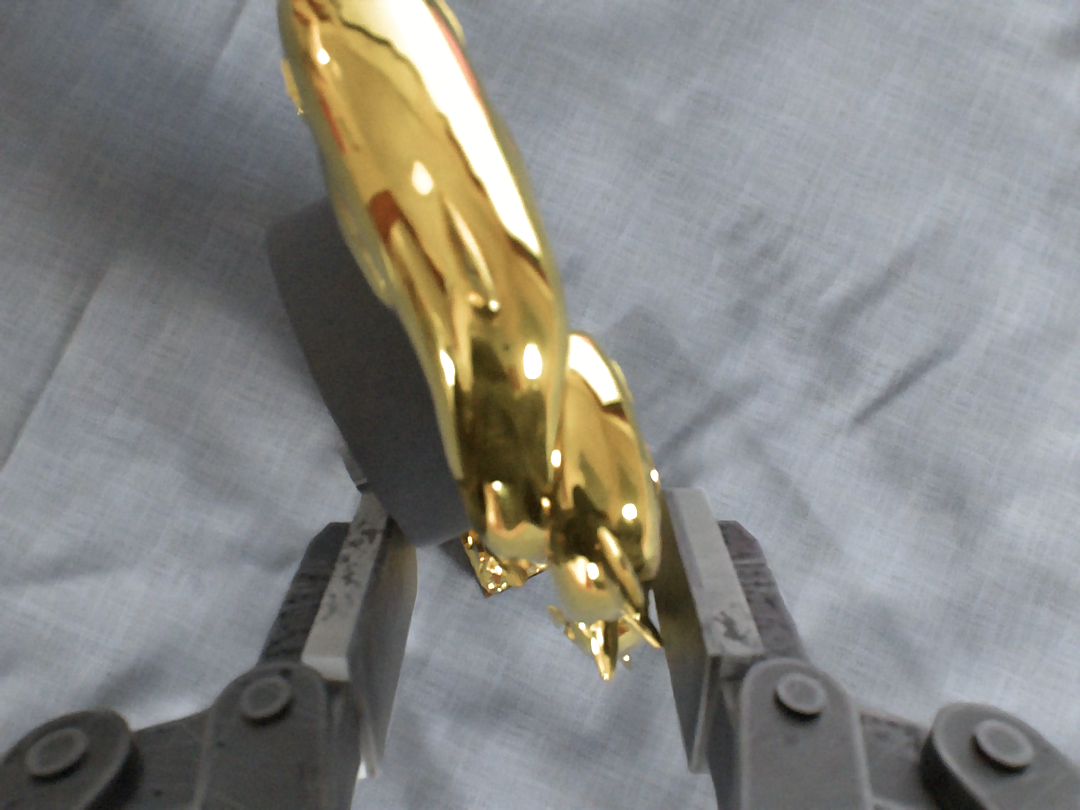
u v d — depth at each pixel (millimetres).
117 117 219
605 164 224
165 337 214
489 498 68
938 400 221
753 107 227
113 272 215
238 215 218
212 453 212
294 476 212
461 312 58
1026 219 227
